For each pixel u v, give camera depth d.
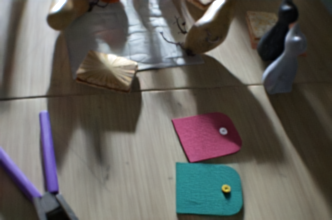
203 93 0.585
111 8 0.692
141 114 0.546
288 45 0.539
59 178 0.467
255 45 0.673
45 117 0.501
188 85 0.592
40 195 0.431
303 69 0.650
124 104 0.554
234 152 0.519
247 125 0.556
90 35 0.639
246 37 0.685
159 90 0.582
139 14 0.689
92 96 0.556
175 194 0.473
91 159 0.490
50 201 0.429
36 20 0.652
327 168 0.523
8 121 0.511
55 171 0.455
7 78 0.560
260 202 0.478
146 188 0.474
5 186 0.450
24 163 0.474
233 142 0.529
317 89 0.623
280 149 0.535
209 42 0.599
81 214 0.441
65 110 0.535
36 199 0.426
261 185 0.494
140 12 0.693
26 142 0.494
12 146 0.487
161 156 0.506
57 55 0.602
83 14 0.654
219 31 0.605
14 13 0.659
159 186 0.478
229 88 0.598
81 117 0.530
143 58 0.617
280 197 0.486
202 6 0.715
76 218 0.418
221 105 0.574
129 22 0.671
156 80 0.591
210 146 0.520
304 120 0.575
